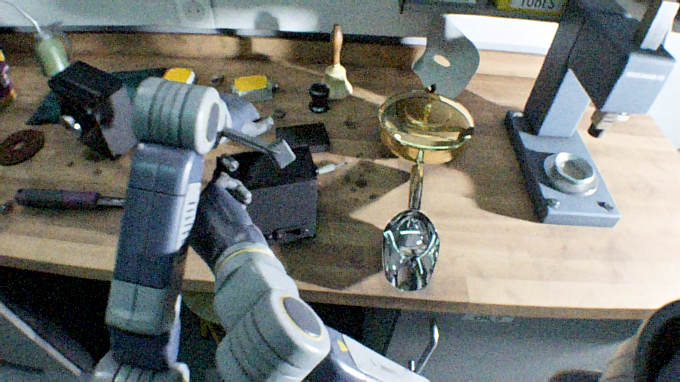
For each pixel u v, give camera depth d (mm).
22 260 622
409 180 746
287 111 888
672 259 622
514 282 600
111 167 762
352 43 983
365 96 931
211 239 404
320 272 611
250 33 1008
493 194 724
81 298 1189
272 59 1031
